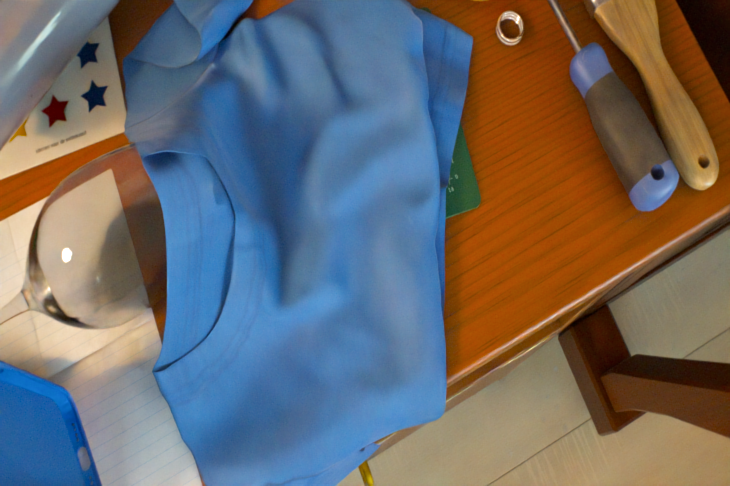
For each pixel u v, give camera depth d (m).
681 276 1.273
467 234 0.464
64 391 0.421
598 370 1.090
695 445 1.199
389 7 0.462
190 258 0.400
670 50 0.500
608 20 0.491
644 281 1.182
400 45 0.454
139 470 0.423
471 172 0.472
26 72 0.412
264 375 0.436
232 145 0.459
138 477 0.422
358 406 0.426
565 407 1.212
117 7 0.502
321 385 0.430
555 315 0.452
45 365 0.438
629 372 0.988
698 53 0.500
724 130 0.485
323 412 0.426
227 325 0.431
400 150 0.449
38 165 0.471
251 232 0.422
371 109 0.458
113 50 0.492
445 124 0.471
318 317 0.436
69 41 0.435
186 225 0.392
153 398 0.434
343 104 0.461
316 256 0.436
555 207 0.469
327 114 0.459
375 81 0.461
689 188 0.474
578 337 1.103
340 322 0.436
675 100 0.474
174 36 0.488
